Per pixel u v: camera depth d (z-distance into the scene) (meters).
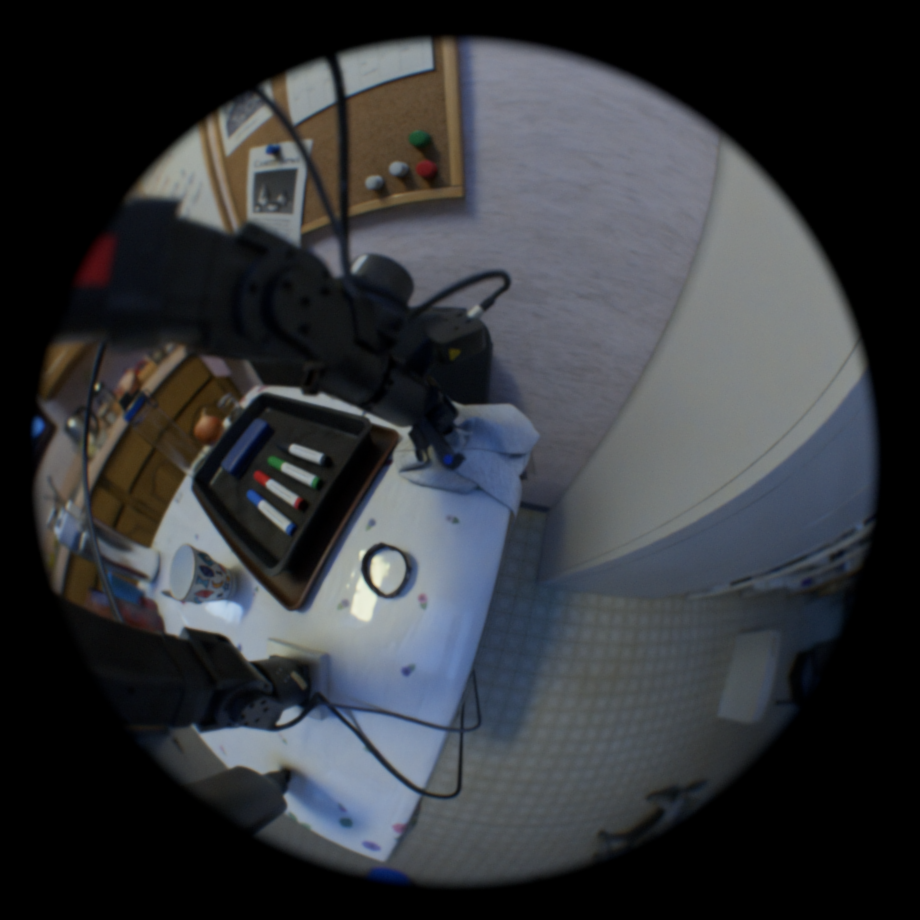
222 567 0.209
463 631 0.212
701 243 0.131
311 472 0.320
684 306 0.218
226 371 0.673
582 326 0.360
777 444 0.084
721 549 0.230
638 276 0.240
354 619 0.219
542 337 0.410
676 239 0.156
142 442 0.429
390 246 0.320
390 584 0.243
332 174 0.179
